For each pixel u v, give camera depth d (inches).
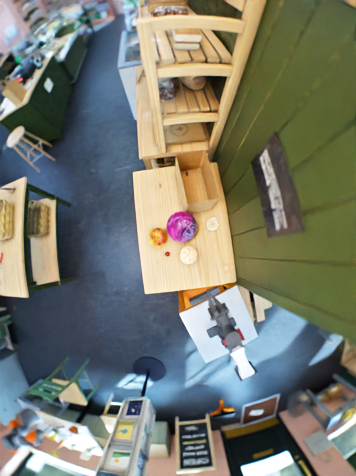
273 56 9.97
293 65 8.39
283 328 64.33
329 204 10.37
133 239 71.24
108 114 78.82
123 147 75.89
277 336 64.07
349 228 8.49
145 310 68.12
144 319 67.74
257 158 20.86
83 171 75.58
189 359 65.01
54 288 70.47
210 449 38.71
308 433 32.58
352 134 6.29
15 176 78.29
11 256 40.46
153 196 40.21
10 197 42.55
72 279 68.04
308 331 63.11
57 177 76.10
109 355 66.36
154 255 38.85
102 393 63.87
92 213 73.15
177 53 15.92
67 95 75.87
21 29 47.89
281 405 58.03
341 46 3.13
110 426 45.35
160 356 65.66
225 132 30.57
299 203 14.39
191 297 59.64
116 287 69.53
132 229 71.67
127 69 44.61
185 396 62.60
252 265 28.34
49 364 66.24
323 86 6.78
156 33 17.00
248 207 27.40
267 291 23.03
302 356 61.60
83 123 79.07
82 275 70.58
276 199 18.37
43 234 56.46
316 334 62.49
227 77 18.79
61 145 78.23
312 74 7.10
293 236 16.14
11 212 40.72
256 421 57.41
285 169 15.37
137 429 27.77
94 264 70.85
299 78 8.64
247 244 29.84
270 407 58.33
